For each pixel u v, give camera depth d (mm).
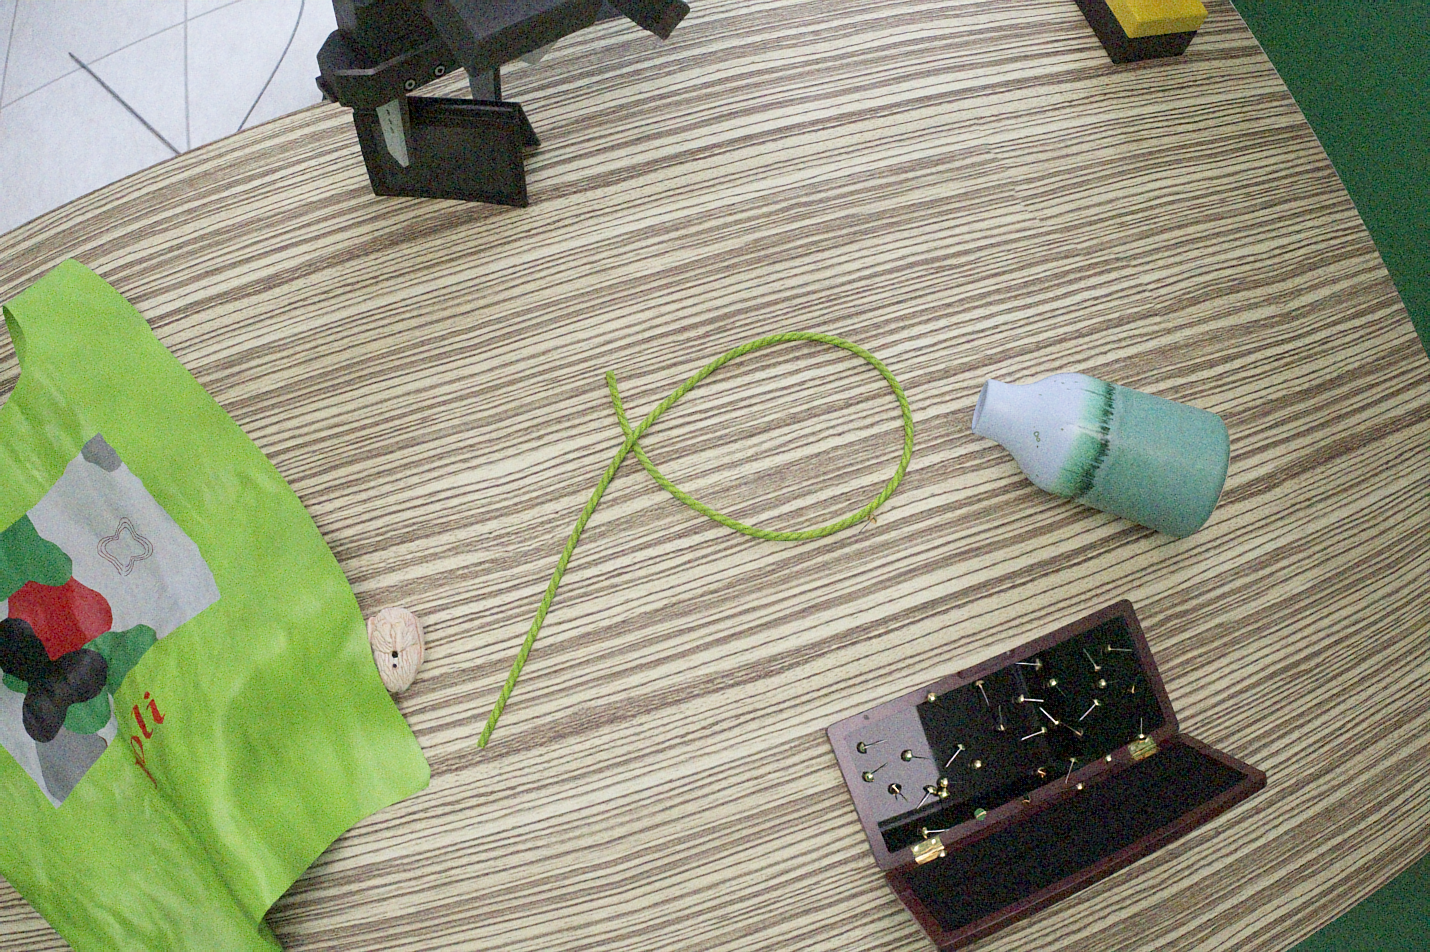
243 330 586
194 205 610
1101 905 508
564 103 636
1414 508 579
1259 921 504
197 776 450
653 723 531
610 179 621
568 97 638
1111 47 658
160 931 469
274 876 439
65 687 516
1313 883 510
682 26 657
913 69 654
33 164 1463
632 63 647
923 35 663
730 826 517
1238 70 673
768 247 611
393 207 612
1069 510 571
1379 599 561
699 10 662
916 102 646
